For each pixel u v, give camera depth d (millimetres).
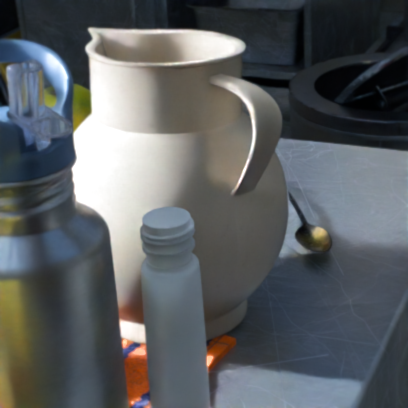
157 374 441
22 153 403
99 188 524
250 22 2464
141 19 2485
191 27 2625
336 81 1902
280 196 557
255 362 562
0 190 408
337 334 583
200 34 582
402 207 731
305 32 2350
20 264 411
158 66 508
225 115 536
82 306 427
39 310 418
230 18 2480
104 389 453
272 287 636
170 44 589
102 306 438
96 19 2538
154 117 521
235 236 527
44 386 434
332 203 744
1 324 421
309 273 650
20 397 437
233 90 507
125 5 2486
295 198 756
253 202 533
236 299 558
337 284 635
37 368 430
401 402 655
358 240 688
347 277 643
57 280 415
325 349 570
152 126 523
